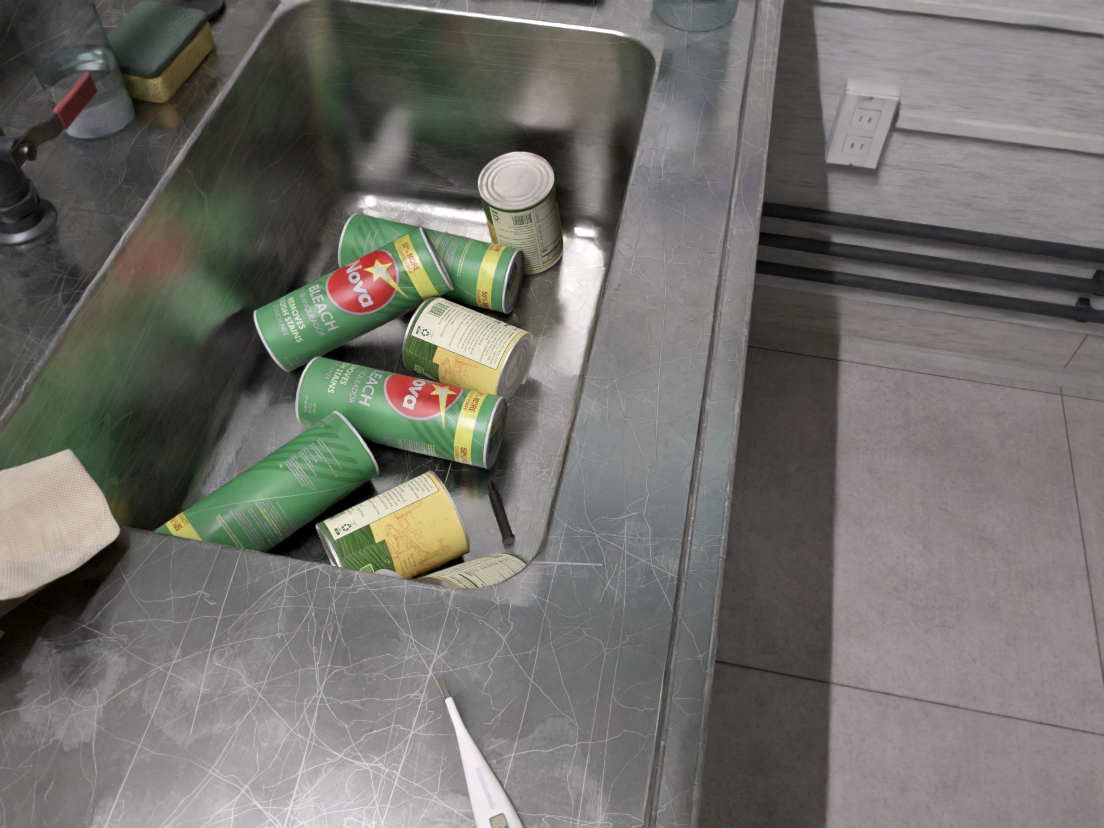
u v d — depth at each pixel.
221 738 0.496
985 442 1.602
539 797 0.481
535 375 0.951
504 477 0.879
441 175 1.054
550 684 0.516
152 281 0.757
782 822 1.240
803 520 1.508
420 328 0.897
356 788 0.482
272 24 0.890
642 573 0.556
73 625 0.532
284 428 0.909
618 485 0.591
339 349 0.956
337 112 1.009
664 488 0.591
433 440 0.849
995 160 1.382
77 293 0.682
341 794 0.480
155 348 0.775
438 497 0.777
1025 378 1.683
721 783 1.268
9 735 0.496
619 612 0.541
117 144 0.781
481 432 0.838
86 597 0.542
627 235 0.724
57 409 0.665
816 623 1.405
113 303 0.710
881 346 1.710
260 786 0.482
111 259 0.703
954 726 1.317
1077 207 1.415
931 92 1.318
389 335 0.981
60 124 0.686
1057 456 1.587
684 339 0.663
